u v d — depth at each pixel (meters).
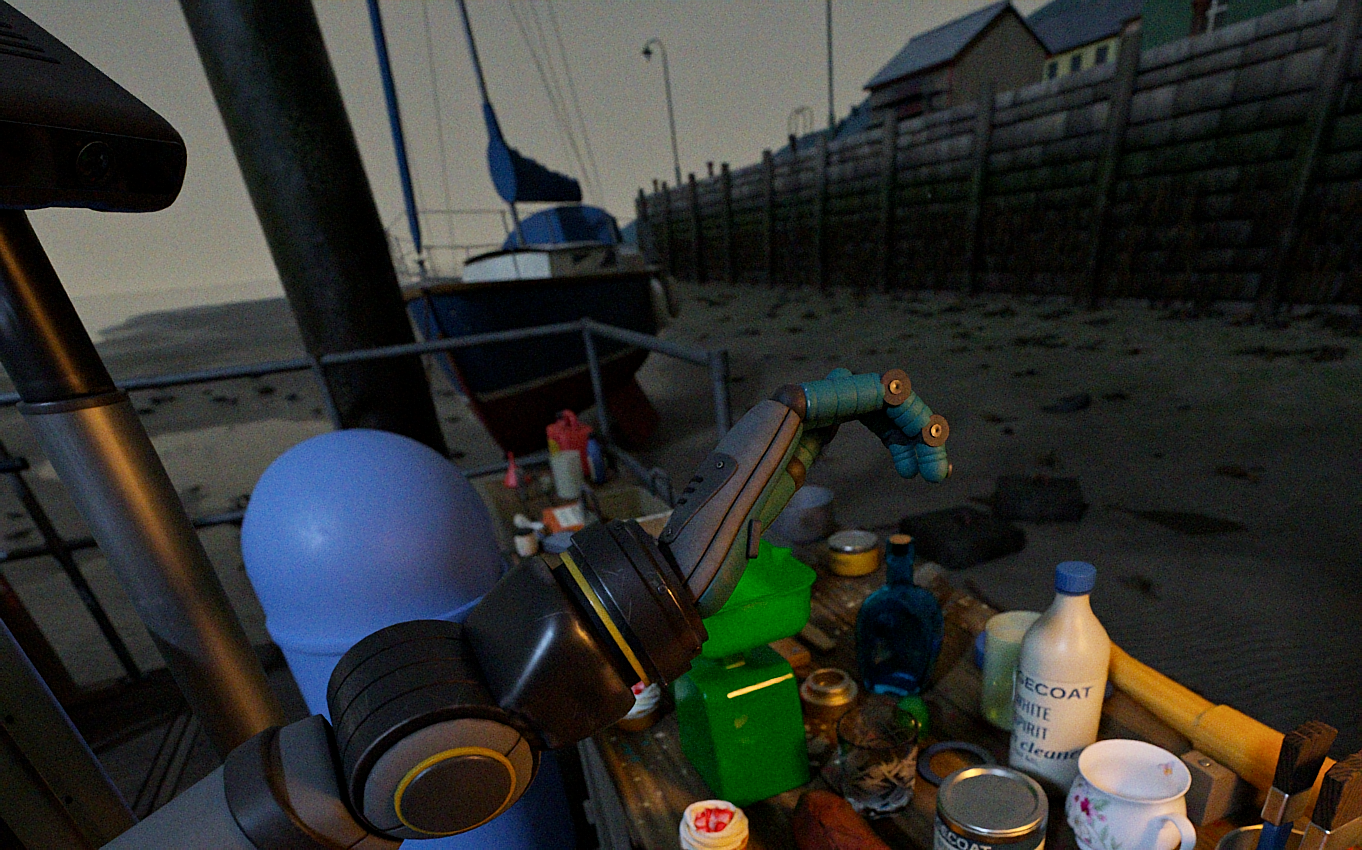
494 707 0.256
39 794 0.462
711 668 0.779
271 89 2.572
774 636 0.706
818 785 0.826
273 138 2.628
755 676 0.765
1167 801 0.634
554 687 0.260
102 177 0.405
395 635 0.269
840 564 1.285
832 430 0.331
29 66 0.375
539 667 0.254
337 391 3.055
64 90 0.380
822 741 0.894
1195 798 0.717
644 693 0.933
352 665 0.265
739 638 0.686
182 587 0.508
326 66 2.678
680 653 0.273
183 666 0.529
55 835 0.469
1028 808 0.622
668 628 0.264
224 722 0.554
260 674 0.567
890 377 0.295
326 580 1.318
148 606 0.505
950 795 0.644
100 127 0.391
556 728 0.272
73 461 0.456
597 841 1.987
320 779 0.255
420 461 1.409
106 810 0.509
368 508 1.317
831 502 1.441
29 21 0.407
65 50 0.409
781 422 0.281
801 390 0.287
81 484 0.463
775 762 0.793
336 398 3.075
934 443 0.307
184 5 2.495
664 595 0.263
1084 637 0.686
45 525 2.709
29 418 0.446
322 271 2.831
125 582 0.498
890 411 0.302
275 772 0.254
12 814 0.443
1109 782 0.737
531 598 0.260
